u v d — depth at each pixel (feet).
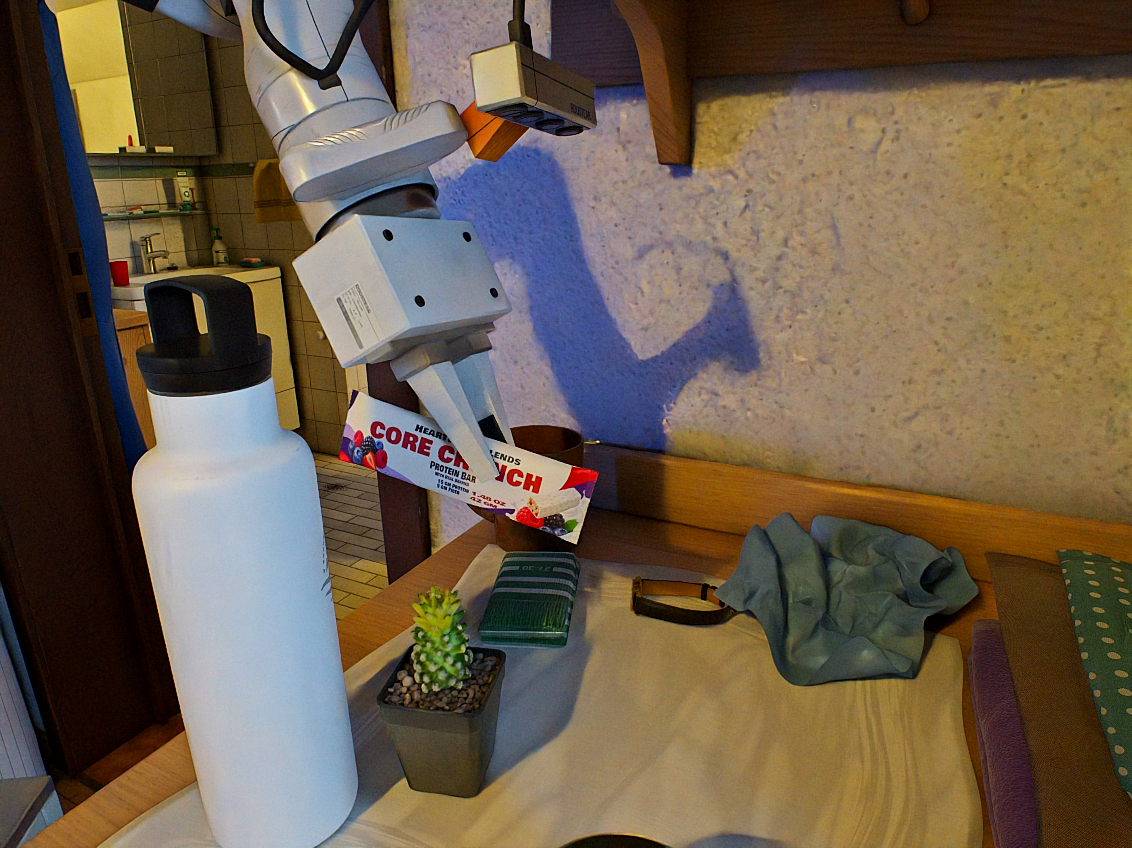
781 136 1.897
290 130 1.271
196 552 0.949
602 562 2.015
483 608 1.807
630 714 1.439
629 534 2.177
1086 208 1.645
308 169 1.104
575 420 2.422
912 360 1.908
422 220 1.336
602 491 2.316
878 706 1.442
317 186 1.137
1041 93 1.623
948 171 1.750
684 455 2.280
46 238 4.496
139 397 6.507
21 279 4.400
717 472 2.122
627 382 2.298
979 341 1.824
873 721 1.402
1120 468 1.759
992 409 1.853
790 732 1.381
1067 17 1.517
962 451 1.914
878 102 1.775
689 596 1.828
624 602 1.824
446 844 1.157
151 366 0.918
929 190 1.780
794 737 1.368
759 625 1.717
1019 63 1.625
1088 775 0.977
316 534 1.064
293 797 1.096
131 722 5.427
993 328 1.801
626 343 2.262
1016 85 1.640
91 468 4.939
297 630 1.042
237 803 1.078
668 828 1.180
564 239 2.257
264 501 0.966
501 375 2.504
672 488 2.202
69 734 5.007
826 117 1.837
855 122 1.811
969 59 1.624
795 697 1.475
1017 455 1.856
